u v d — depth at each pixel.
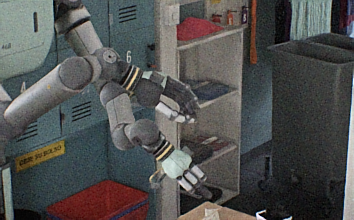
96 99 3.316
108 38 3.300
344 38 4.537
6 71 2.257
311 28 4.881
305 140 4.246
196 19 4.057
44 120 3.100
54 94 1.796
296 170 4.347
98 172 3.886
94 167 3.855
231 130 4.324
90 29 2.424
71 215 3.756
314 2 4.841
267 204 4.434
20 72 2.311
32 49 2.312
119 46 3.365
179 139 3.866
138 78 1.816
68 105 3.190
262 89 5.000
